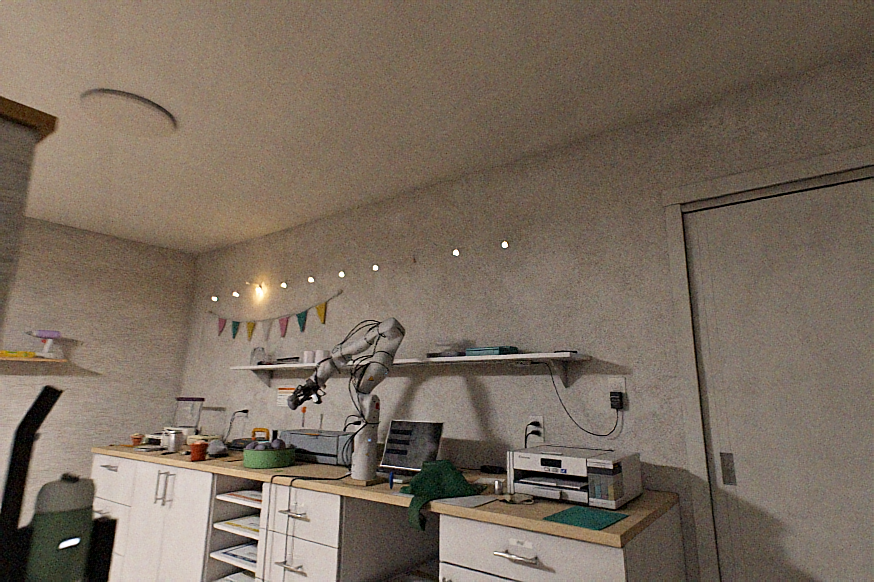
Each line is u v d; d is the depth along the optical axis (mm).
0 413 3253
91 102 2035
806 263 1779
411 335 2776
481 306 2531
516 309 2408
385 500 1776
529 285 2388
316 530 1984
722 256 1937
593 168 2292
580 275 2243
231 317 3895
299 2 1540
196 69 1865
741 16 1593
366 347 2378
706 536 1795
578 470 1646
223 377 3821
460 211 2714
